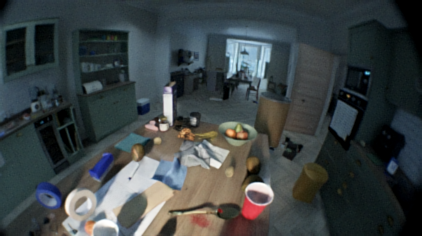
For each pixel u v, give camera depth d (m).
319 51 2.244
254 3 2.470
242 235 0.379
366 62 0.760
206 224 0.421
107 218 0.380
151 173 0.626
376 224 0.334
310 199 1.302
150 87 4.075
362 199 0.615
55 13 1.066
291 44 5.968
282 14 2.416
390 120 0.681
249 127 0.969
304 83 2.641
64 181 0.464
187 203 0.499
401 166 0.432
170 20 3.336
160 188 0.534
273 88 7.510
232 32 6.512
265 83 7.666
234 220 0.436
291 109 2.958
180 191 0.550
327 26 2.077
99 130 2.249
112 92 2.373
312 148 2.469
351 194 0.788
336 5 1.283
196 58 6.669
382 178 0.449
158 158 0.730
